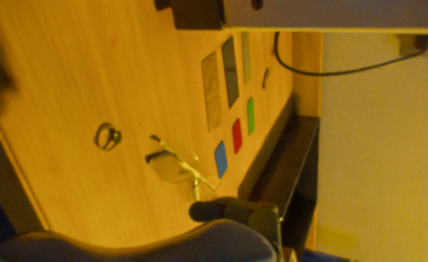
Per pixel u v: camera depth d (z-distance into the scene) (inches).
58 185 9.47
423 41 24.44
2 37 7.62
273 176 26.22
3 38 7.64
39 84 8.58
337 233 41.05
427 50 25.88
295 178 25.76
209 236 5.70
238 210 8.60
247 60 21.03
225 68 18.28
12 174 8.53
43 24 8.48
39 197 8.98
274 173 26.49
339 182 37.34
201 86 16.24
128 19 11.19
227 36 18.18
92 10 9.80
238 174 22.20
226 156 19.85
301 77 31.84
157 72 12.97
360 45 29.55
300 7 10.58
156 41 12.68
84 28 9.63
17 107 8.13
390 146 33.06
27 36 8.14
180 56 14.28
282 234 34.61
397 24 9.80
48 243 4.51
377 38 28.76
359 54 29.95
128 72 11.50
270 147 28.23
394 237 38.17
